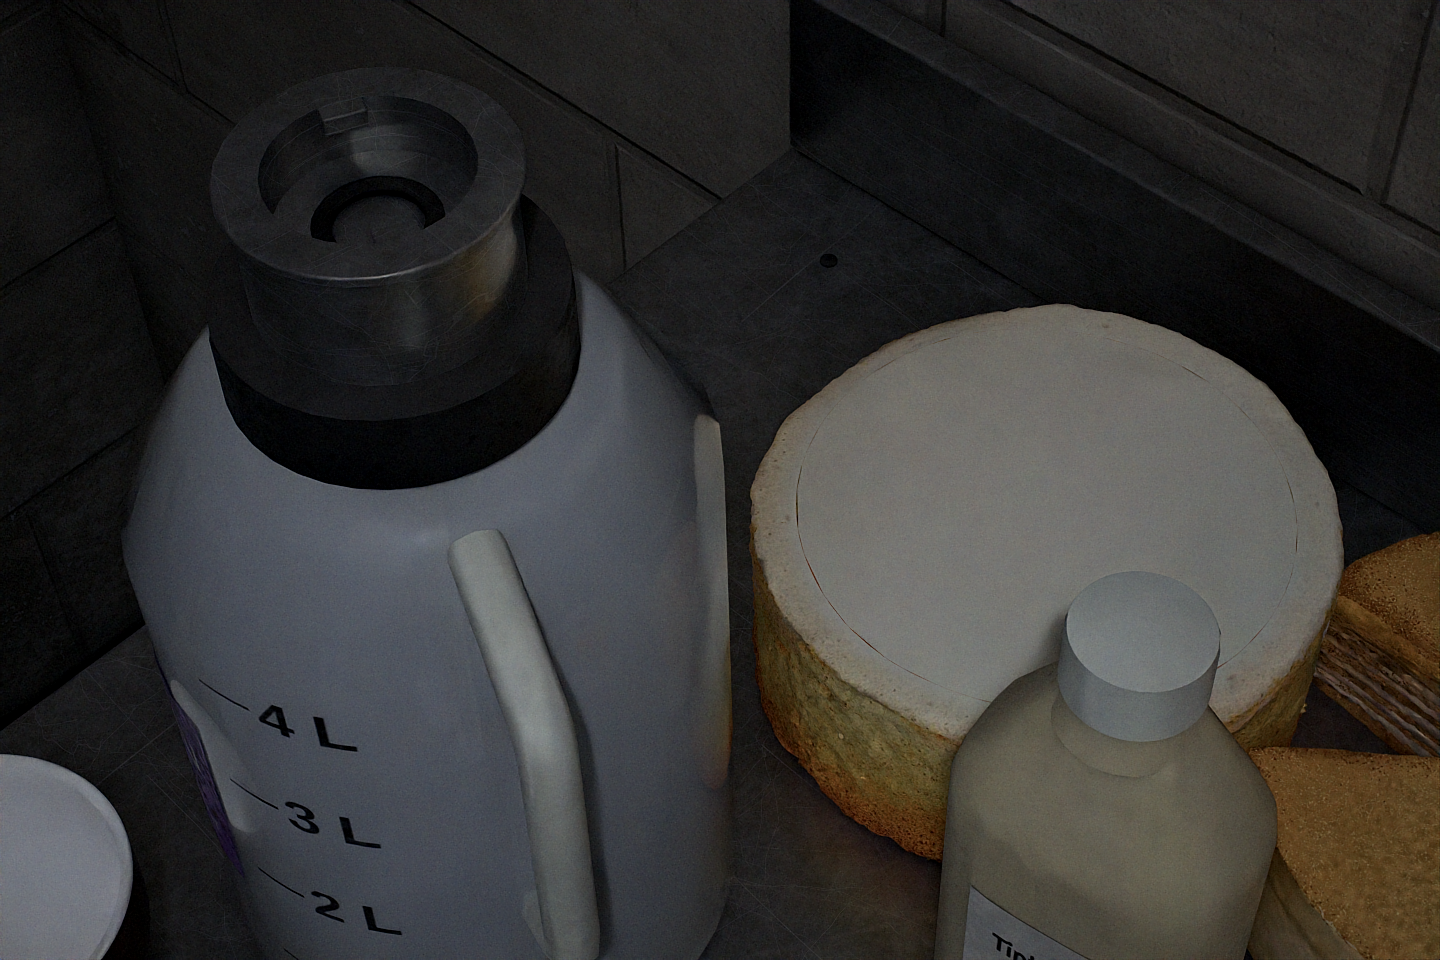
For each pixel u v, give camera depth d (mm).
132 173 1692
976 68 961
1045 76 950
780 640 812
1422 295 873
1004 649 783
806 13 1002
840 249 1024
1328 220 885
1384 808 766
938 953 697
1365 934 736
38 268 1735
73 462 1871
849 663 781
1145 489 826
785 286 1010
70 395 1829
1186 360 865
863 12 986
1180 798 591
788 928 810
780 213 1039
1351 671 846
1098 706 574
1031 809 611
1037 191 962
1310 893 746
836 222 1035
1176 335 873
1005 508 822
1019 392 857
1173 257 927
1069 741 593
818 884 821
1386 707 842
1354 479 927
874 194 1042
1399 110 831
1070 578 801
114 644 2023
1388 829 760
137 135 1645
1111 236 946
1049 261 982
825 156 1051
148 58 1557
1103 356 868
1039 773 606
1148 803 592
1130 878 602
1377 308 868
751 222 1036
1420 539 840
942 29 978
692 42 1109
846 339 989
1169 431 843
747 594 903
